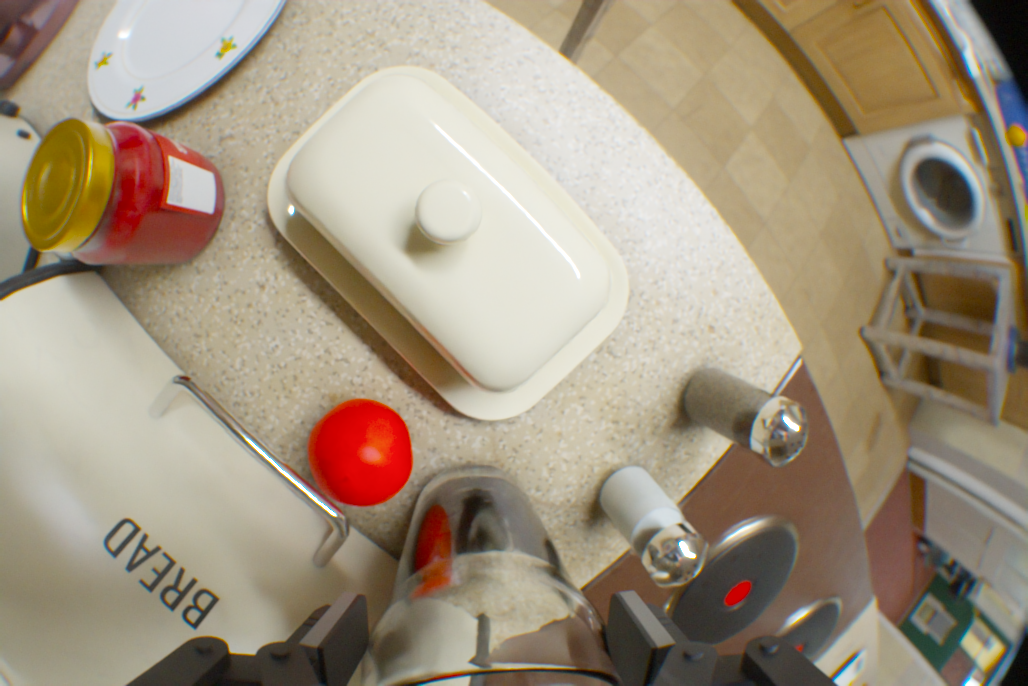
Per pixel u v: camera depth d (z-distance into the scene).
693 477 0.227
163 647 0.123
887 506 1.189
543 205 0.145
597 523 0.236
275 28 0.181
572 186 0.196
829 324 1.037
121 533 0.137
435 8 0.176
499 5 0.903
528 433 0.225
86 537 0.126
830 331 1.042
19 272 0.200
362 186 0.145
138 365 0.193
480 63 0.183
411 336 0.206
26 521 0.110
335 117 0.141
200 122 0.195
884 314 0.897
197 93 0.178
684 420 0.219
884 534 1.231
